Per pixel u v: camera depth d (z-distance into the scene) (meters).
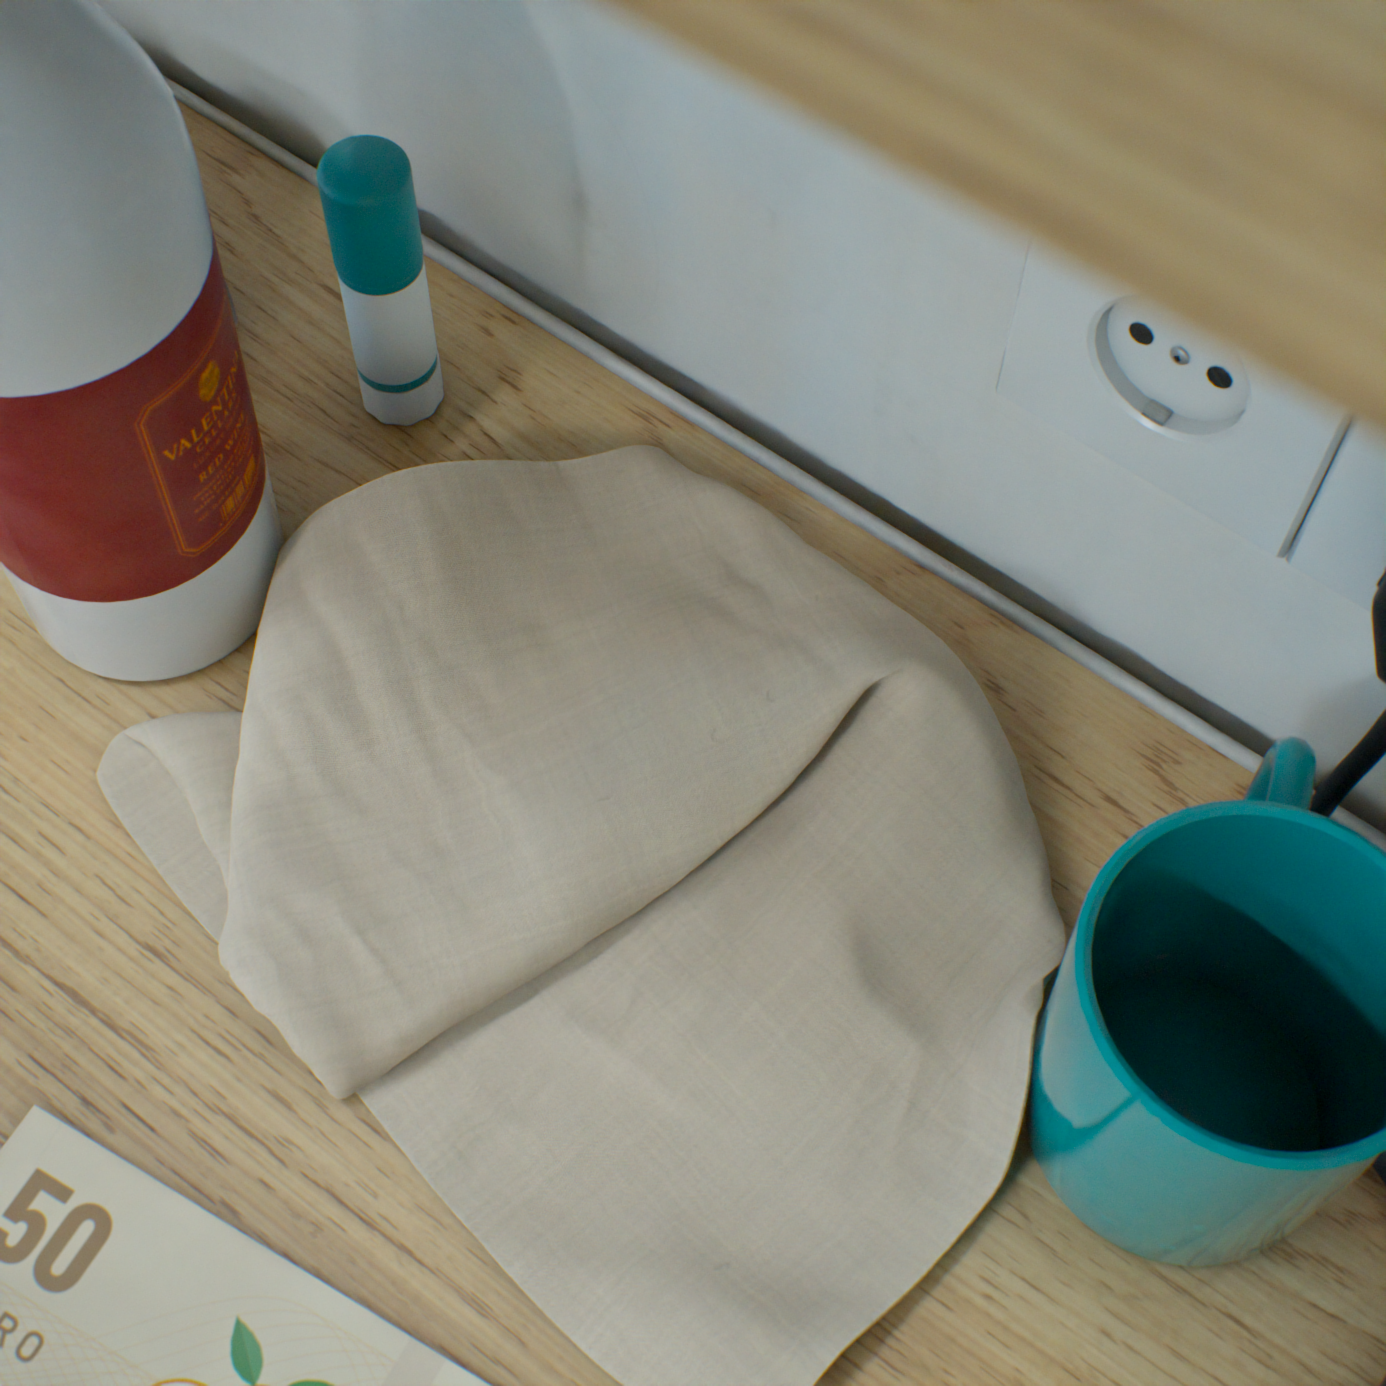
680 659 0.538
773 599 0.552
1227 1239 0.453
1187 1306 0.478
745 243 0.555
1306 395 0.081
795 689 0.522
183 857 0.533
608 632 0.553
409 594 0.542
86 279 0.421
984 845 0.523
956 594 0.578
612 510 0.579
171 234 0.435
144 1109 0.500
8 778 0.546
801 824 0.533
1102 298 0.464
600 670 0.545
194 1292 0.476
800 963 0.516
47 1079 0.503
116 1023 0.511
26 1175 0.489
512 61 0.564
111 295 0.428
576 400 0.612
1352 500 0.458
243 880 0.507
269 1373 0.467
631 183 0.569
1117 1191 0.452
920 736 0.522
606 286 0.616
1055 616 0.587
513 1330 0.473
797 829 0.532
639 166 0.561
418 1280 0.479
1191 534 0.520
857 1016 0.508
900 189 0.498
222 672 0.563
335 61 0.625
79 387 0.444
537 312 0.626
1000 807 0.525
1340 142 0.071
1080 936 0.425
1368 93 0.069
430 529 0.545
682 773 0.519
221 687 0.560
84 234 0.414
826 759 0.533
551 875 0.509
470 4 0.558
